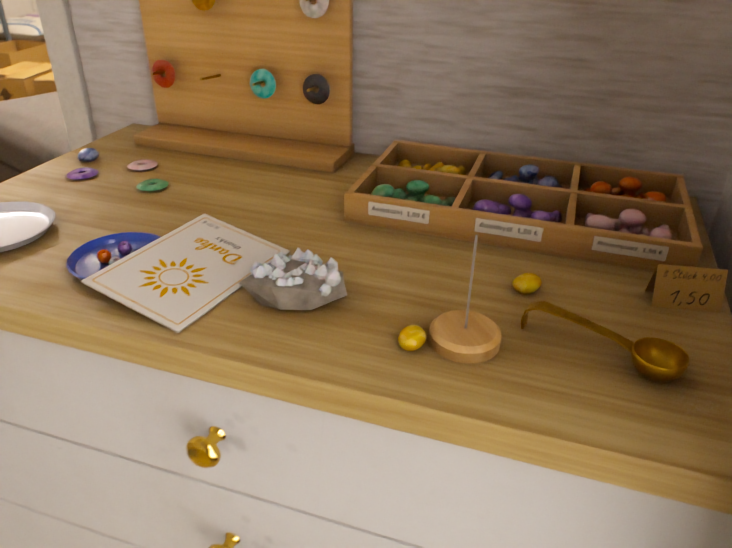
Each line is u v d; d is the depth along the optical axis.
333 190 0.796
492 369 0.492
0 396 0.662
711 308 0.566
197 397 0.556
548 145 0.828
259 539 0.634
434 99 0.848
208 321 0.544
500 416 0.447
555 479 0.466
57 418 0.647
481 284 0.603
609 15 0.733
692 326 0.547
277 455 0.559
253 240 0.659
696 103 0.748
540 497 0.480
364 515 0.560
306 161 0.851
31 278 0.602
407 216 0.688
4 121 2.451
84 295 0.577
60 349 0.588
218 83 0.906
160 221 0.712
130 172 0.839
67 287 0.589
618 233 0.623
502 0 0.762
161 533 0.692
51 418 0.651
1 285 0.590
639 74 0.752
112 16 0.947
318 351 0.509
